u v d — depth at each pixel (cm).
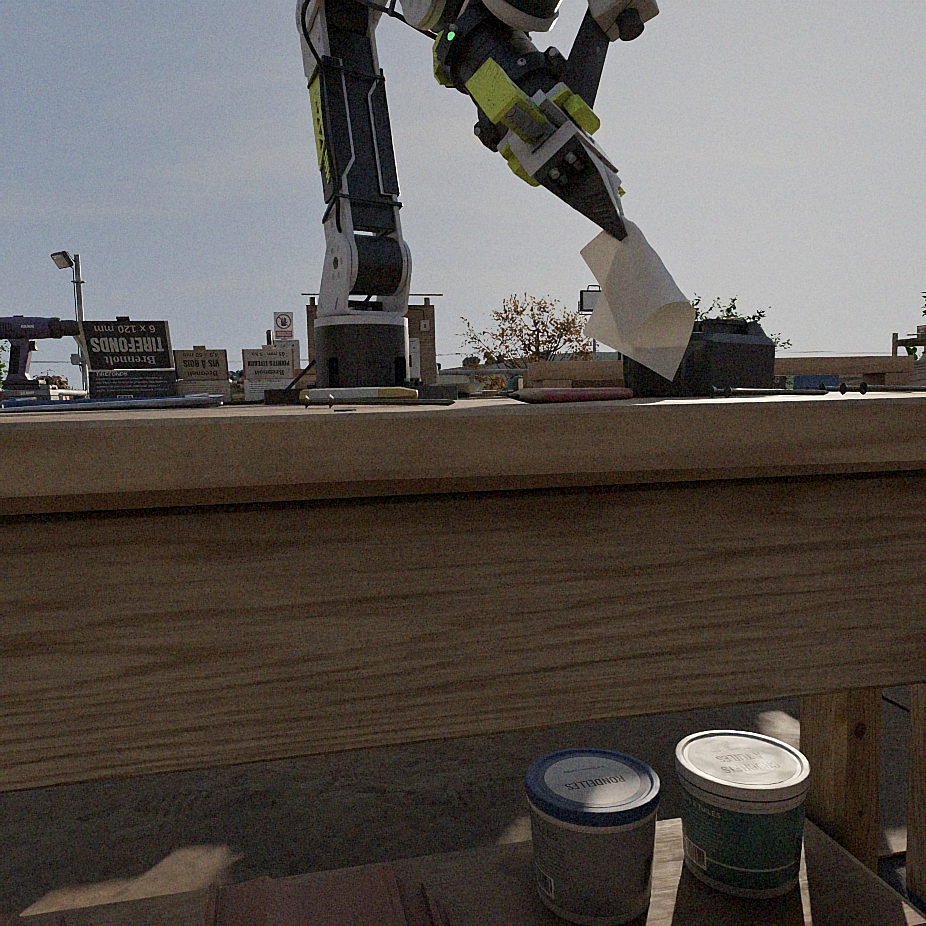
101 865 141.9
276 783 170.7
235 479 23.3
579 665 28.6
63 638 24.7
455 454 24.6
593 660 28.7
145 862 142.5
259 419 23.4
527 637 28.1
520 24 51.6
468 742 188.6
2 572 24.2
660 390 56.3
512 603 27.9
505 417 24.9
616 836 77.4
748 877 82.3
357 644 26.8
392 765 177.7
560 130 49.1
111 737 25.3
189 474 23.0
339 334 73.5
